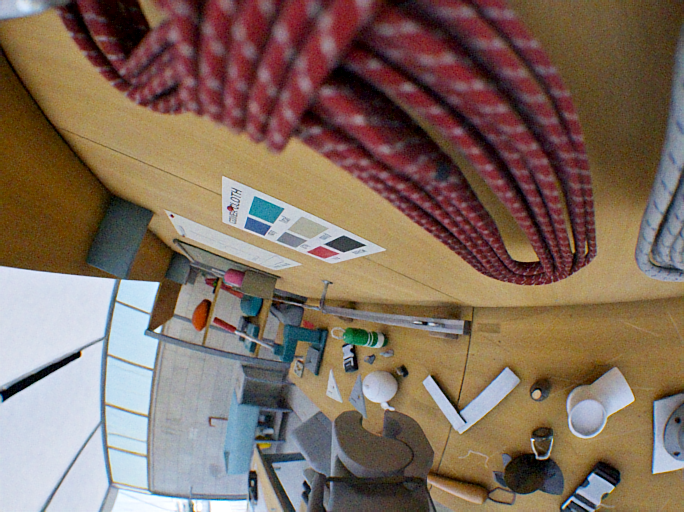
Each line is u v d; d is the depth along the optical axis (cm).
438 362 52.9
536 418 27.1
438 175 5.1
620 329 19.9
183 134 11.9
